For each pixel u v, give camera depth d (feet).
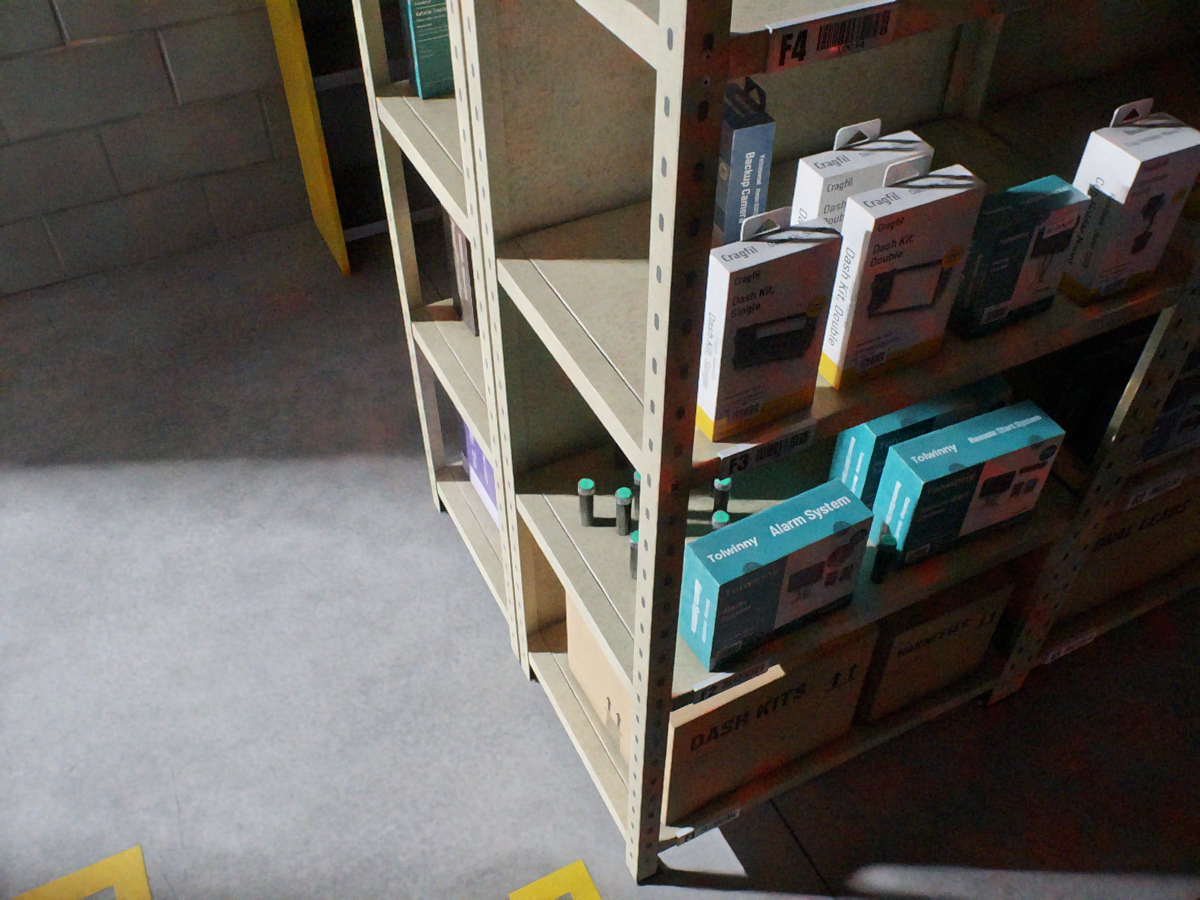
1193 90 5.367
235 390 8.476
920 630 5.488
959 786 6.093
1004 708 6.446
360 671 6.644
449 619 6.918
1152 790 6.072
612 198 4.634
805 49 2.621
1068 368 5.401
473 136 4.143
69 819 5.971
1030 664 6.310
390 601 7.020
